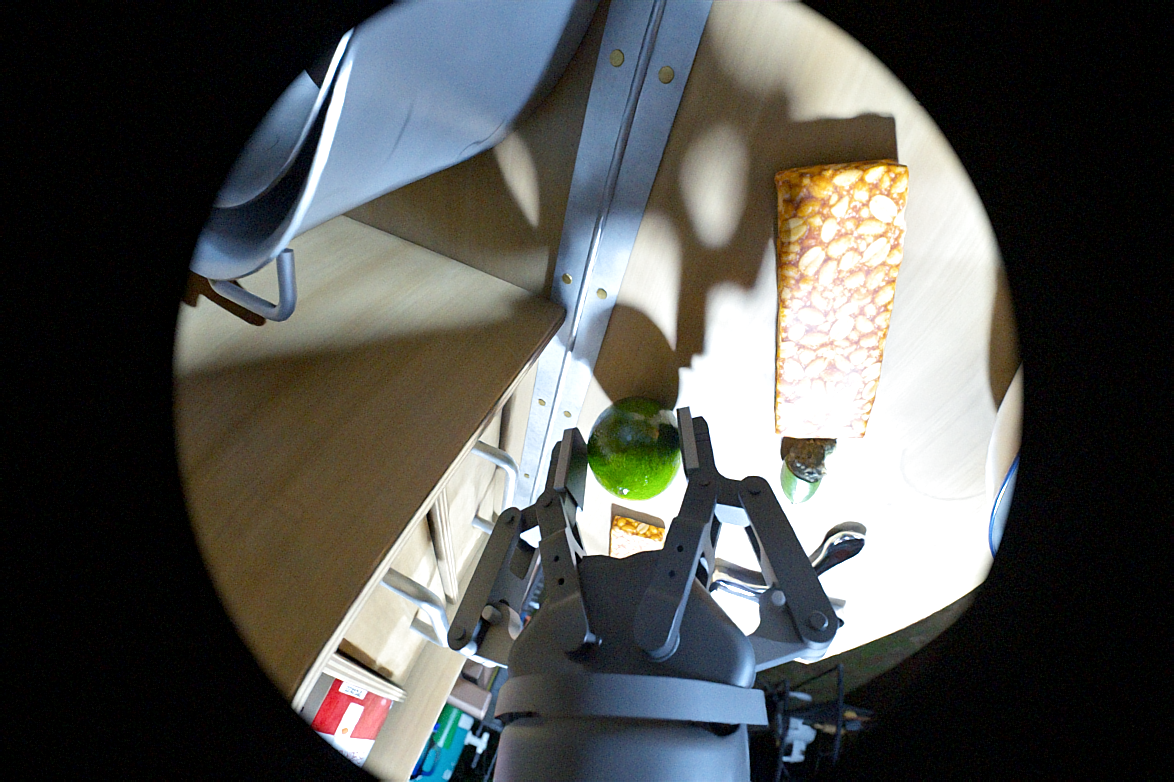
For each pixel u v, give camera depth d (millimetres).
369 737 220
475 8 64
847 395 158
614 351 203
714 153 132
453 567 274
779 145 123
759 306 162
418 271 183
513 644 126
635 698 82
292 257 111
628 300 181
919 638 1539
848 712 1820
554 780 73
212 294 138
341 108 54
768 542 120
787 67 107
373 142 72
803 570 110
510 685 99
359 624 162
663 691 83
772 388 185
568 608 120
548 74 118
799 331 148
